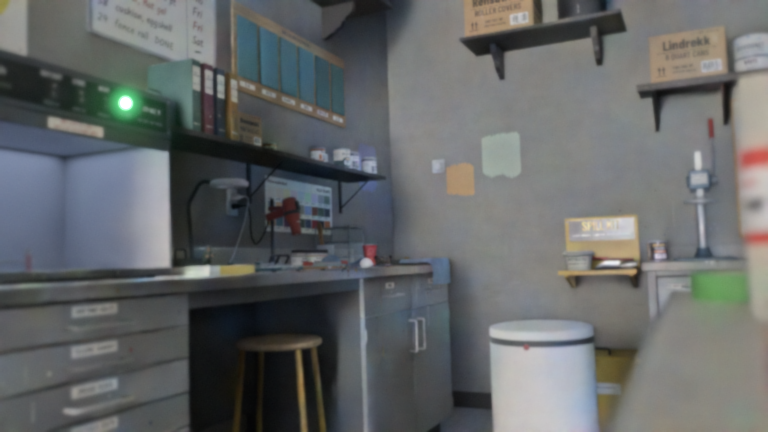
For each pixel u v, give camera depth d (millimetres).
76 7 2154
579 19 3556
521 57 4028
